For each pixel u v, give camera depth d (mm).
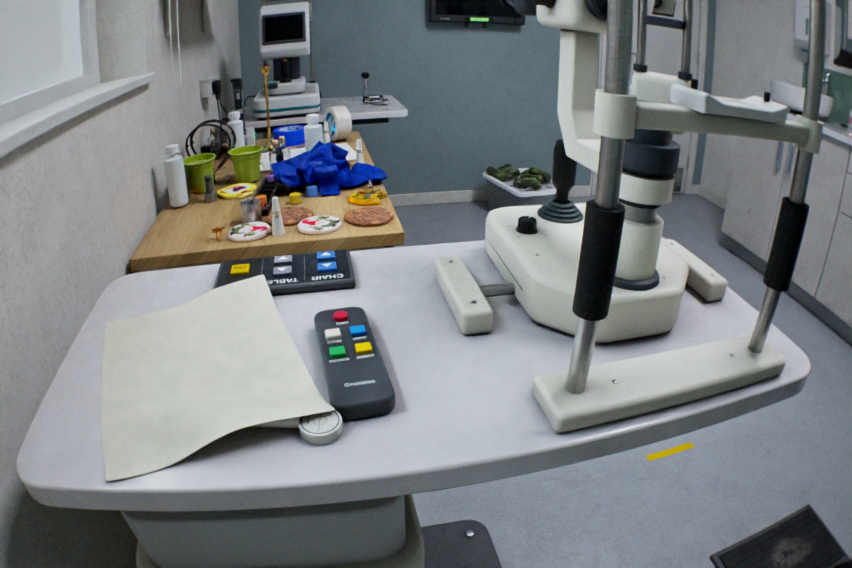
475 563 1124
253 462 402
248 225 1044
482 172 3310
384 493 405
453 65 2959
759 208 2394
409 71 2932
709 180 3528
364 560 544
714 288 609
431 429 441
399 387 492
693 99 335
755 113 334
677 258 592
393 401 457
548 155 3335
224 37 2168
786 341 533
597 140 600
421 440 430
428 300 634
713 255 2692
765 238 2375
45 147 609
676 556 1102
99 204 827
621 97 321
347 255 717
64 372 490
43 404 440
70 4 871
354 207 1149
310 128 1360
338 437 430
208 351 537
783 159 2151
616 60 315
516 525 1253
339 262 697
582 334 417
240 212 1140
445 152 3206
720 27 3015
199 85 1682
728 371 458
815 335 1939
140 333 564
